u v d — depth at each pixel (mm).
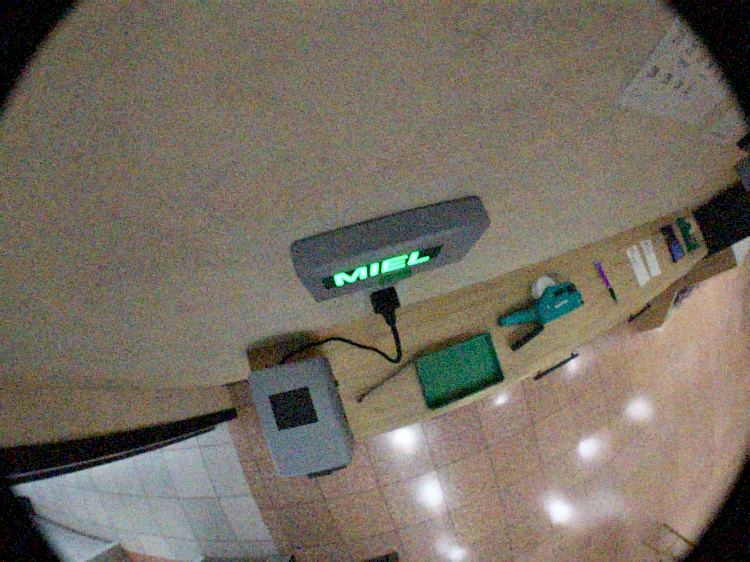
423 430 1407
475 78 100
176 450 1318
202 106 77
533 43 80
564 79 101
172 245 148
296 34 65
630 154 193
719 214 701
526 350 588
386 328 599
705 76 68
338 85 91
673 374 1442
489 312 610
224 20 50
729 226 648
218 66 65
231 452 1343
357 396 562
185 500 1225
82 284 133
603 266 646
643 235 683
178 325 285
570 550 1115
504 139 149
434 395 559
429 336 595
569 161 190
